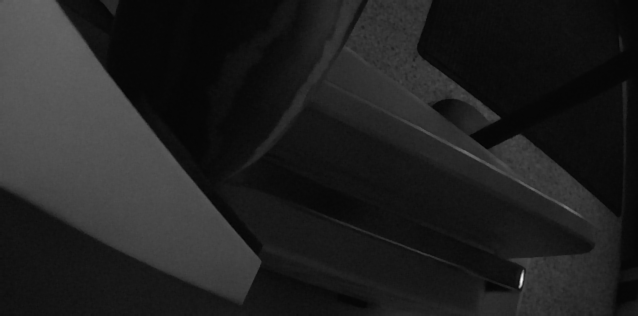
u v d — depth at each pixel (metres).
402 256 0.248
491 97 1.626
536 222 0.222
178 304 0.302
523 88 1.733
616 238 1.760
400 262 0.247
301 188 0.199
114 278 0.289
